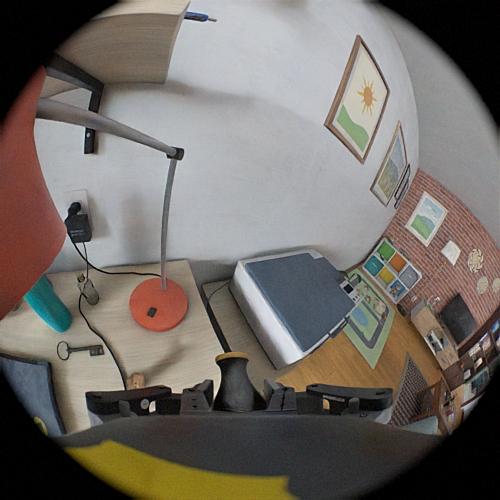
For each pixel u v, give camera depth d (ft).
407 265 5.941
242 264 1.758
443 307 4.010
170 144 0.886
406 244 6.665
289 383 2.699
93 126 0.169
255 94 0.866
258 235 2.018
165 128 0.788
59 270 0.810
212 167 1.172
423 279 5.589
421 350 3.827
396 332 4.725
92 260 1.036
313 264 2.099
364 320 4.926
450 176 2.641
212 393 0.302
